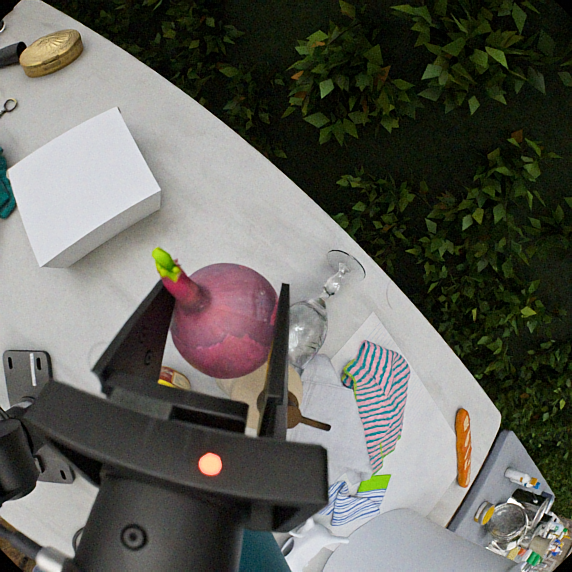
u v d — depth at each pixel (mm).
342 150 621
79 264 276
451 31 245
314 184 800
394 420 397
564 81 170
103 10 483
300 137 666
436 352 468
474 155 408
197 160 343
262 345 143
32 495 200
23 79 235
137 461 56
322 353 381
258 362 146
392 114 424
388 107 380
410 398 435
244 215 360
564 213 339
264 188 374
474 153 404
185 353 142
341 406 361
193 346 136
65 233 217
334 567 318
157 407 76
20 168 195
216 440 68
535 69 185
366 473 349
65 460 70
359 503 369
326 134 484
